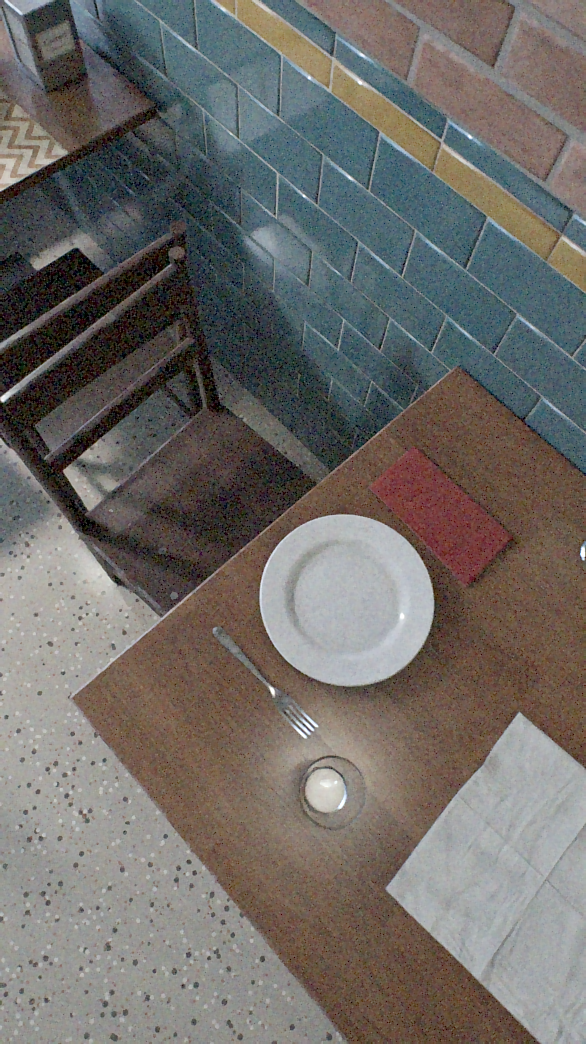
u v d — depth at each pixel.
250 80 1.046
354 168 0.998
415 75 0.813
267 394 1.831
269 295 1.455
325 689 0.900
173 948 1.416
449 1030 0.768
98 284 1.000
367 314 1.221
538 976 0.794
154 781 0.844
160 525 1.276
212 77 1.112
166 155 1.395
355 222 1.078
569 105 0.698
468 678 0.918
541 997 0.786
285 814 0.840
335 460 1.774
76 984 1.382
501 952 0.800
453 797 0.861
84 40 1.342
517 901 0.821
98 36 1.294
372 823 0.843
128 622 1.662
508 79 0.730
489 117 0.776
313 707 0.890
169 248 1.054
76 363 0.981
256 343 1.669
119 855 1.473
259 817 0.837
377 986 0.779
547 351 0.946
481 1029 0.771
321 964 0.784
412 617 0.926
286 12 0.901
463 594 0.962
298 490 1.322
